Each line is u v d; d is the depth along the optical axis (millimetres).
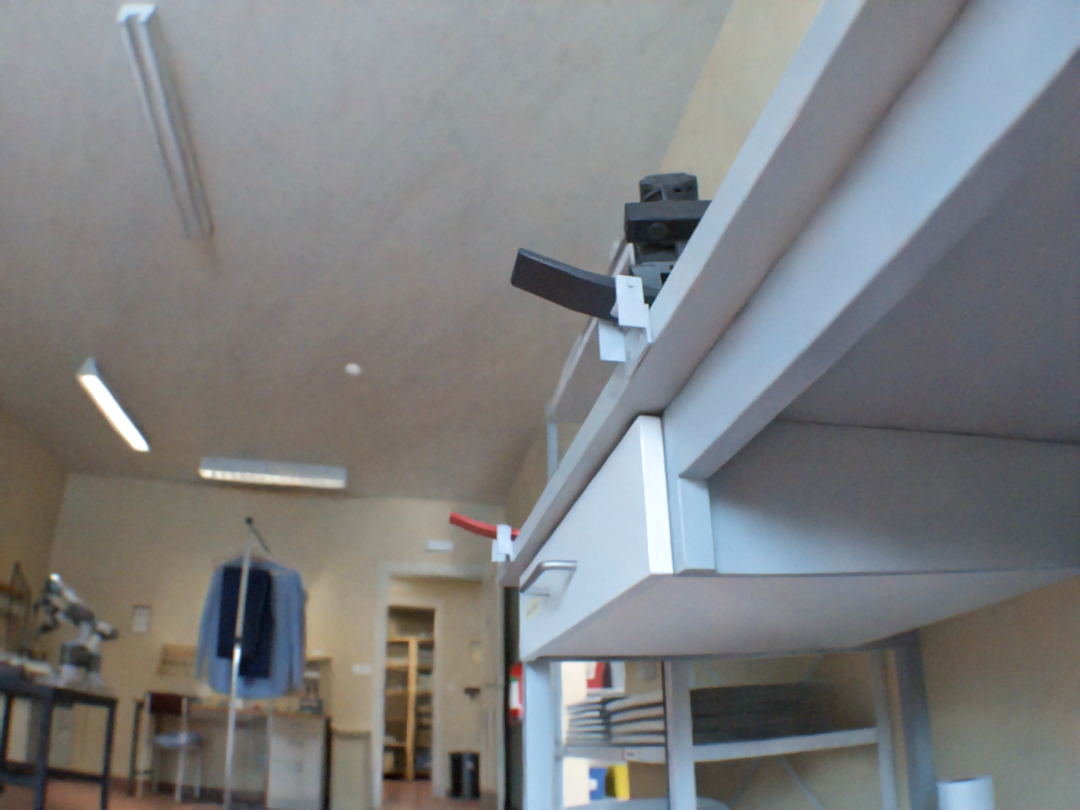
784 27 1802
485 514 6646
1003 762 927
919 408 538
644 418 532
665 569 485
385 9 2157
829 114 277
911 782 1020
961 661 1064
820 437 551
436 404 4833
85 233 3076
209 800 4918
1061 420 564
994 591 679
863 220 291
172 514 6057
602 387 2228
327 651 5846
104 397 4374
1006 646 969
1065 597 867
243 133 2616
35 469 5353
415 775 9718
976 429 578
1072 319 414
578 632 725
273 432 5222
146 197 2897
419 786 8262
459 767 6329
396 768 9718
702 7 2159
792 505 520
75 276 3376
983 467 574
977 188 231
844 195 306
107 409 4514
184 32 2155
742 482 520
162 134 2515
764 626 776
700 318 423
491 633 5704
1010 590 684
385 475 6044
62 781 4647
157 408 4825
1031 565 541
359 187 2942
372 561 6257
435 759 6906
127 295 3565
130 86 2336
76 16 2018
